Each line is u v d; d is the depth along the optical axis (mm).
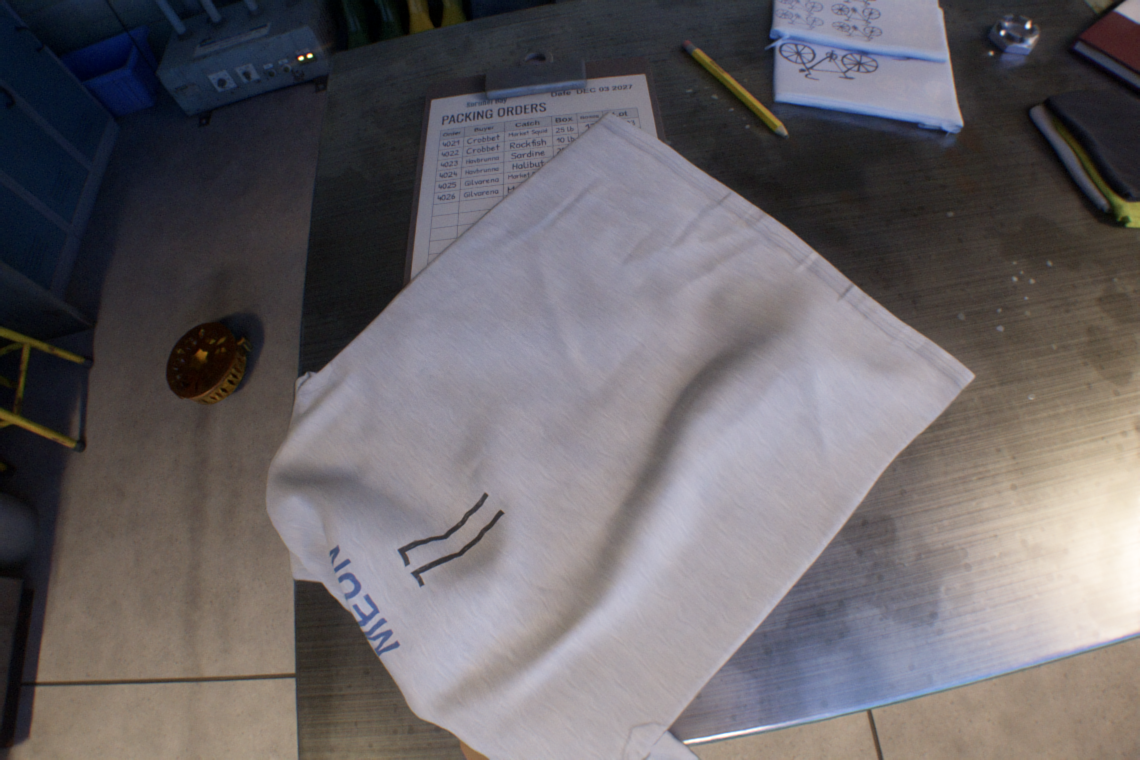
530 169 504
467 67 586
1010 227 429
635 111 520
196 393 1376
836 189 464
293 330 1542
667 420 395
